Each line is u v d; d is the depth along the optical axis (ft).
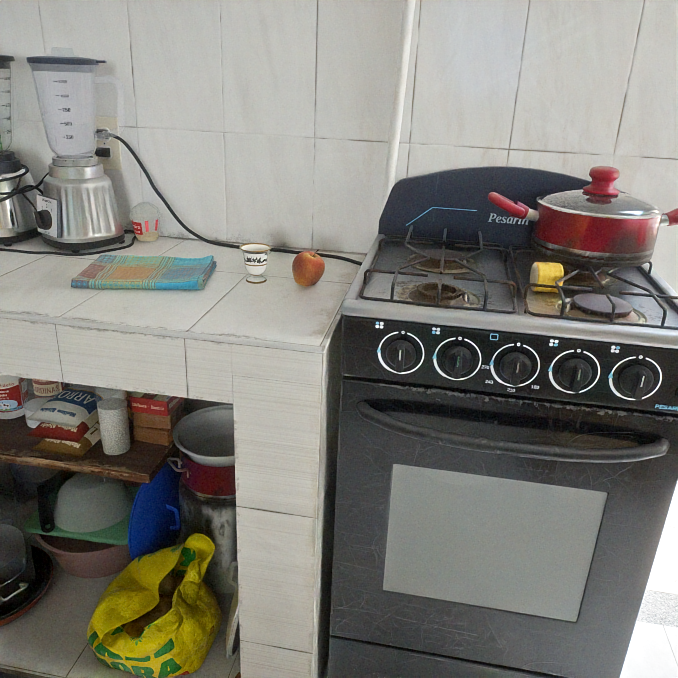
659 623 5.388
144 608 4.446
